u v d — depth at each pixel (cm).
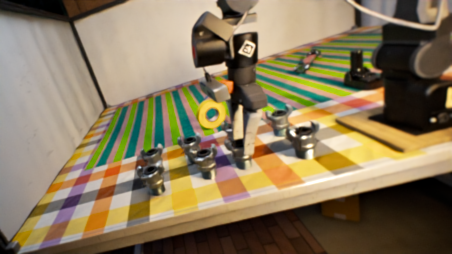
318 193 40.7
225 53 38.8
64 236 46.5
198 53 37.9
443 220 106.1
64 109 93.1
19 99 68.6
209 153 46.8
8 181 55.5
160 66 138.0
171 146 67.9
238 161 47.0
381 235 108.7
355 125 47.1
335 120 52.0
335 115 54.9
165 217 42.3
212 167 46.9
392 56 40.0
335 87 68.4
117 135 92.0
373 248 104.9
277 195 39.9
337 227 118.8
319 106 61.3
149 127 88.5
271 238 125.0
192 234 144.1
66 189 64.5
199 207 41.8
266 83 91.4
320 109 59.7
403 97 40.4
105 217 47.8
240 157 46.2
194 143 53.7
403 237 105.0
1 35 68.7
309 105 63.4
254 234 130.4
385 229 110.6
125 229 43.3
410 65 37.2
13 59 70.9
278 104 70.3
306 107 63.1
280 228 128.9
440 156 36.6
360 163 39.1
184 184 49.4
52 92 88.5
